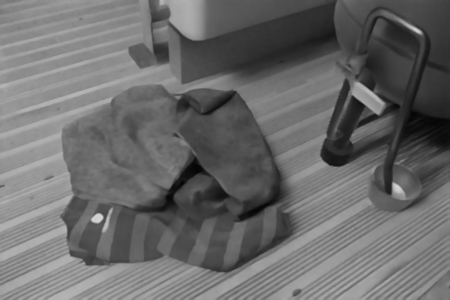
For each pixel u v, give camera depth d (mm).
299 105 724
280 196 580
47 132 652
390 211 566
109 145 610
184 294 474
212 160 561
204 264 483
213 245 496
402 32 443
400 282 497
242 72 788
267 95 741
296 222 551
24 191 568
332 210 567
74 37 853
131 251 495
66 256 501
